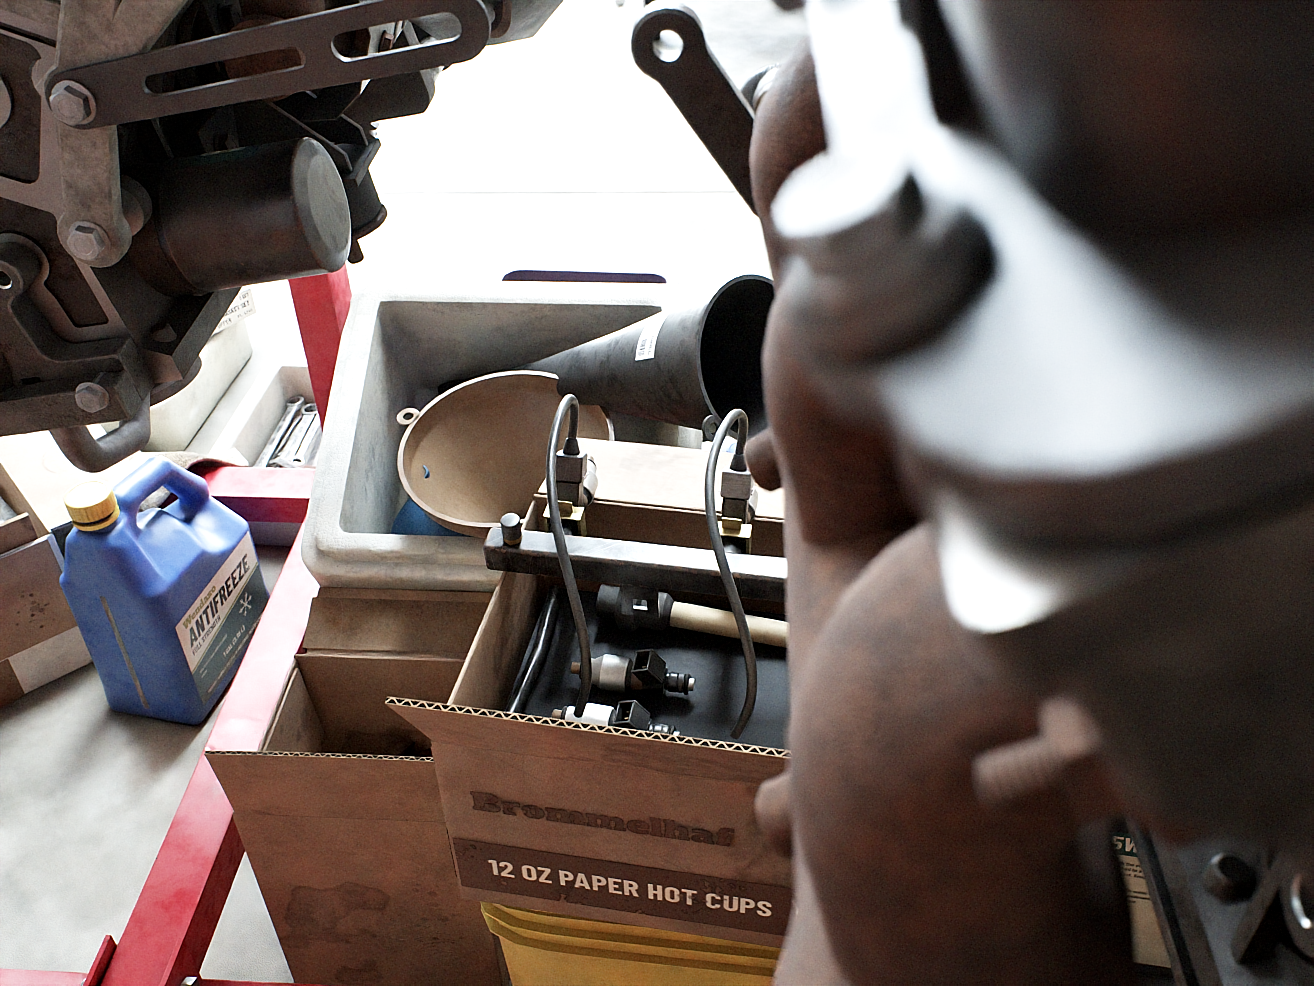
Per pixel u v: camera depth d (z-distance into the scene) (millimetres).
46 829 1284
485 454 1210
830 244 91
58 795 1317
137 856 1257
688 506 848
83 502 1215
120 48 564
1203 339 76
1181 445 72
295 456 1688
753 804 678
